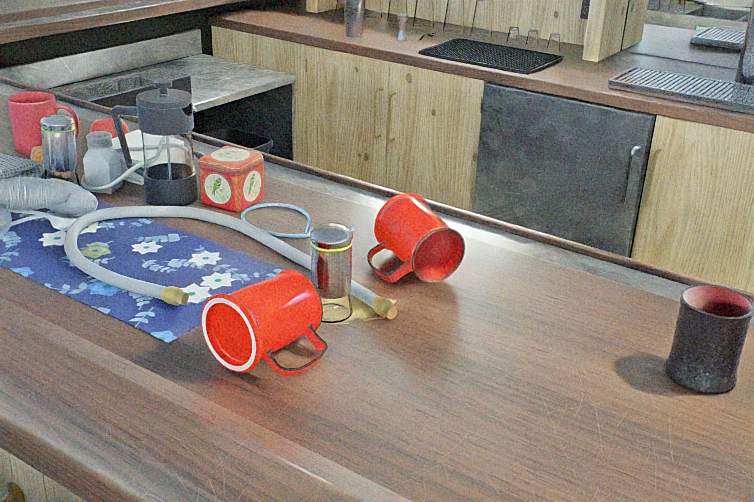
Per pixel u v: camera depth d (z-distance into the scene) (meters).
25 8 2.807
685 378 0.999
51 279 1.179
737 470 0.875
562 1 3.353
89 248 1.267
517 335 1.093
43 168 1.508
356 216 1.411
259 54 3.561
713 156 2.658
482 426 0.923
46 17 2.831
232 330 0.988
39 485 1.893
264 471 0.800
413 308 1.145
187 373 0.992
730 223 2.699
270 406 0.941
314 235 1.062
